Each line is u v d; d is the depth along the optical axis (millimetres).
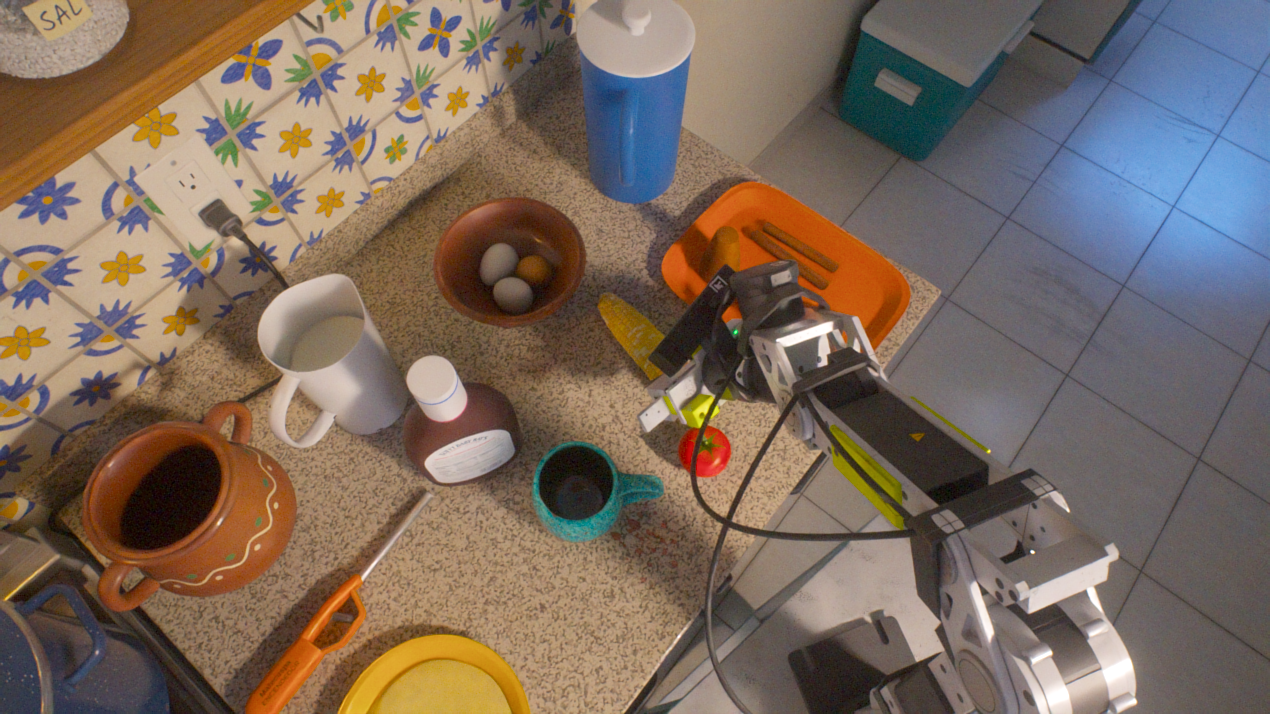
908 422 540
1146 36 2449
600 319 922
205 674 741
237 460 664
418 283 939
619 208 994
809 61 1977
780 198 987
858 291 942
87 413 786
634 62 794
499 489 827
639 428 861
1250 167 2219
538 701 736
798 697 785
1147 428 1854
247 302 866
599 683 745
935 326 1967
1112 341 1958
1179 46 2431
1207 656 1627
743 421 867
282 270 885
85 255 678
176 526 767
